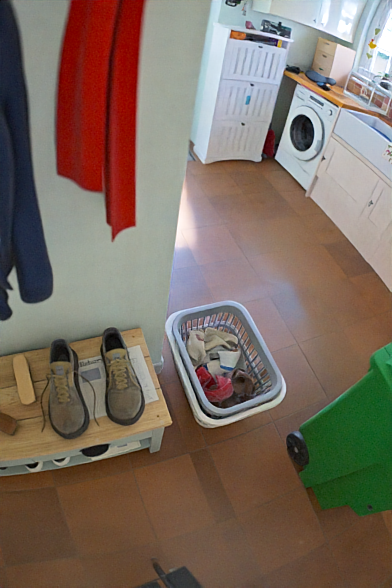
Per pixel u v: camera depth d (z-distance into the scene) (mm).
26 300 660
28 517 983
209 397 1263
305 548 1015
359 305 1944
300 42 2319
